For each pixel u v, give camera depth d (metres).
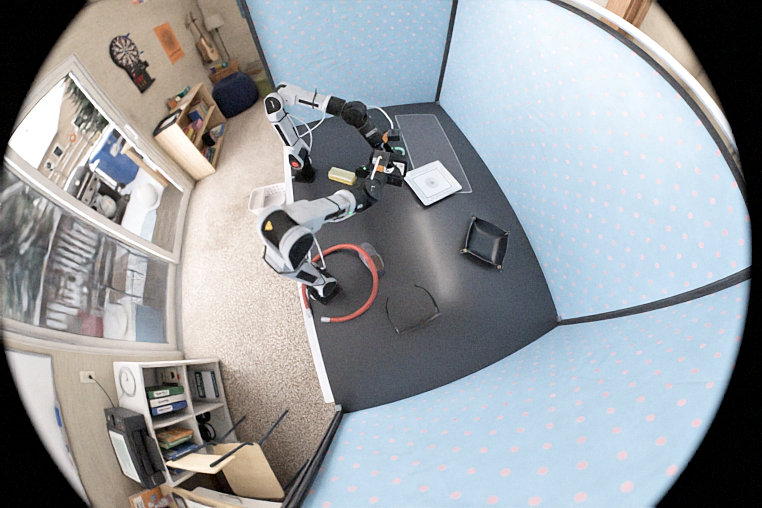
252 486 0.650
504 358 0.615
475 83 0.725
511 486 0.124
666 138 0.130
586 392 0.208
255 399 1.233
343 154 0.940
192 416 0.818
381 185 0.563
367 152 0.939
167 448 0.538
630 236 0.310
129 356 0.774
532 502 0.085
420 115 1.037
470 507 0.119
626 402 0.118
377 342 0.662
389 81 0.923
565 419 0.186
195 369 1.244
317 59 0.719
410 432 0.367
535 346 0.573
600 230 0.414
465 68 0.730
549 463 0.126
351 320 0.689
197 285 1.548
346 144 0.965
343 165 0.915
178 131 1.346
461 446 0.257
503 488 0.127
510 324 0.657
